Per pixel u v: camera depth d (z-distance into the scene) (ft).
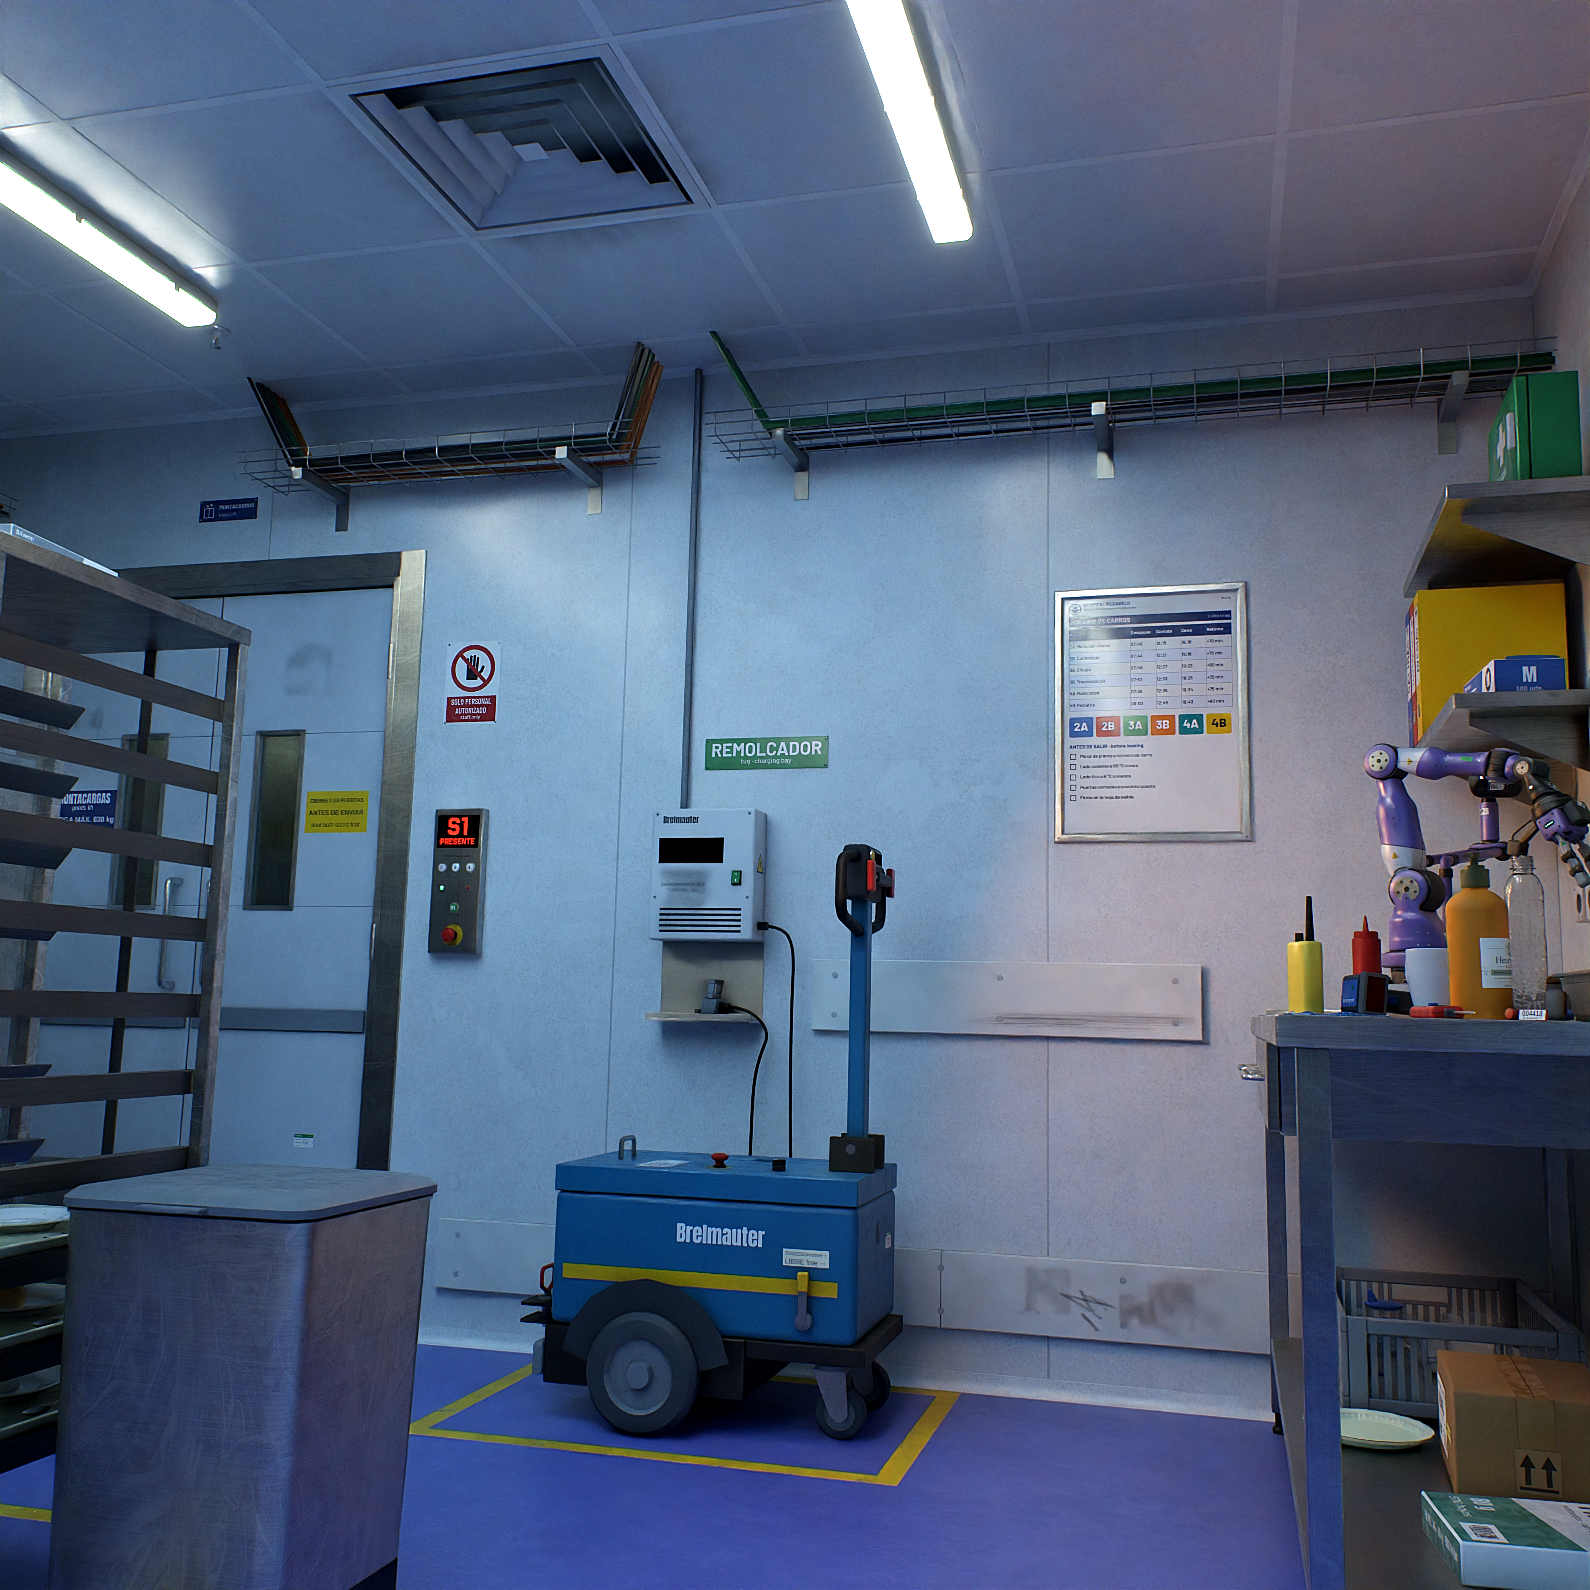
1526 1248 11.042
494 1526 8.588
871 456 13.262
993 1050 12.254
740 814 12.716
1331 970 11.659
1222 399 11.993
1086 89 9.550
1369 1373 9.728
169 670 14.923
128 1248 6.715
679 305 12.595
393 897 13.850
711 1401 11.389
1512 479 9.533
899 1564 8.142
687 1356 10.363
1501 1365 7.932
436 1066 13.541
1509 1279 10.479
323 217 11.333
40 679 15.246
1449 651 10.617
